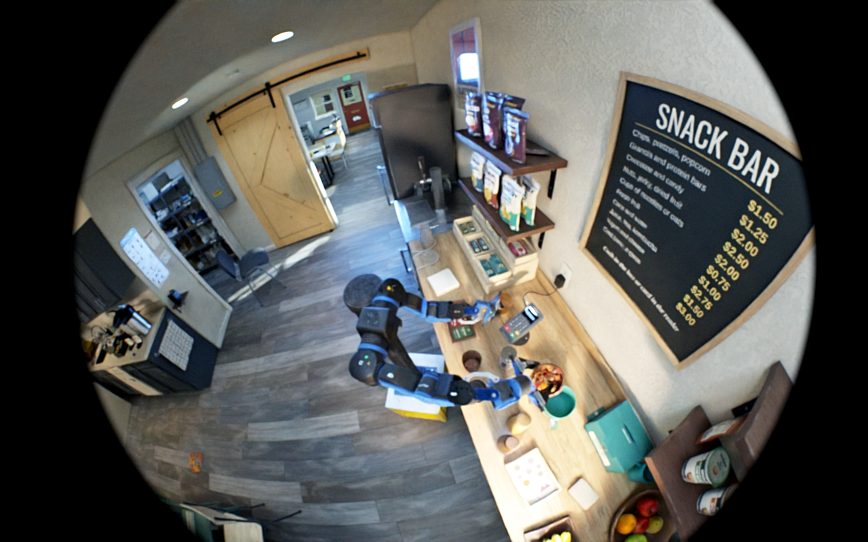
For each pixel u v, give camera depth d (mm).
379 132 1601
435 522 945
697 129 262
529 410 755
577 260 861
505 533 838
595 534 351
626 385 666
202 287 1973
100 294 646
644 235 502
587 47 433
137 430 910
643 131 399
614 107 462
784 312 137
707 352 325
